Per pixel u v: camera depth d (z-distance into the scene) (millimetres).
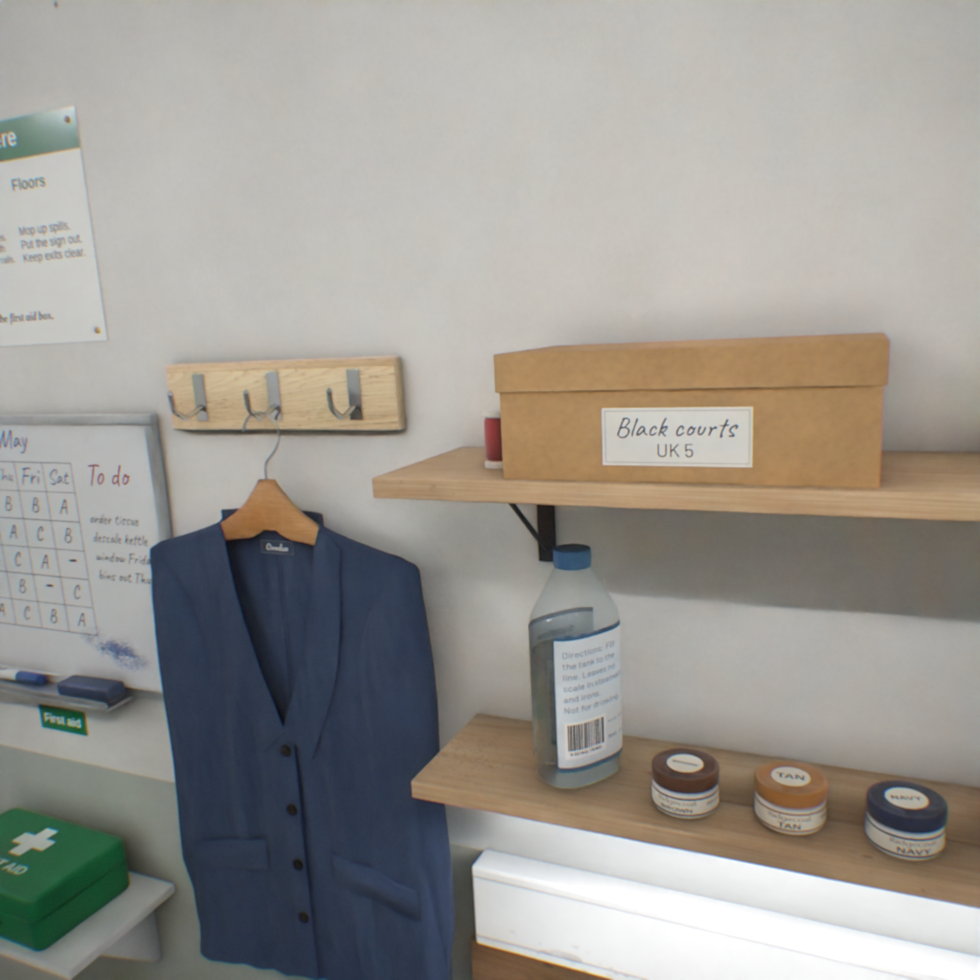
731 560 892
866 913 914
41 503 1283
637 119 838
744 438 678
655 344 771
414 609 992
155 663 1257
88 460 1224
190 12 1013
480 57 887
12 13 1121
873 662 856
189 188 1067
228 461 1133
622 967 1001
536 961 1078
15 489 1299
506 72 879
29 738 1428
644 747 951
